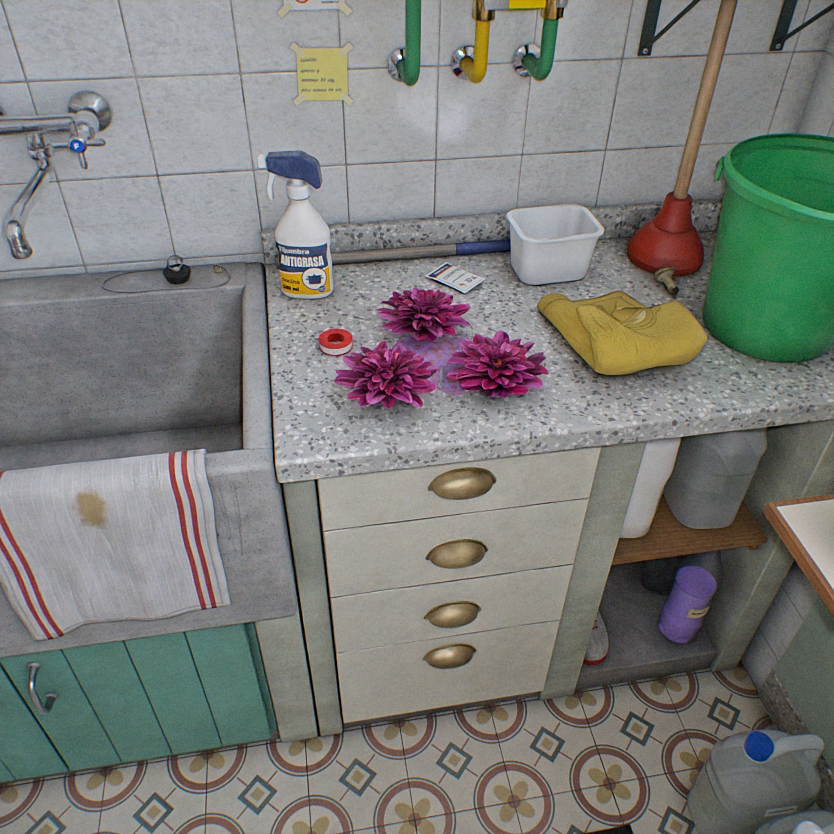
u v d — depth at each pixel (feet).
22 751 4.576
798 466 4.418
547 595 4.534
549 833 4.845
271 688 4.760
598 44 4.000
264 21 3.649
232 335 4.445
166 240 4.286
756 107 4.394
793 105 4.427
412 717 5.402
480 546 4.077
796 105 4.430
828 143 3.794
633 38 4.012
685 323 3.666
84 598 3.507
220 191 4.156
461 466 3.667
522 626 4.711
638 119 4.314
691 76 4.204
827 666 4.775
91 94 3.699
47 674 4.118
